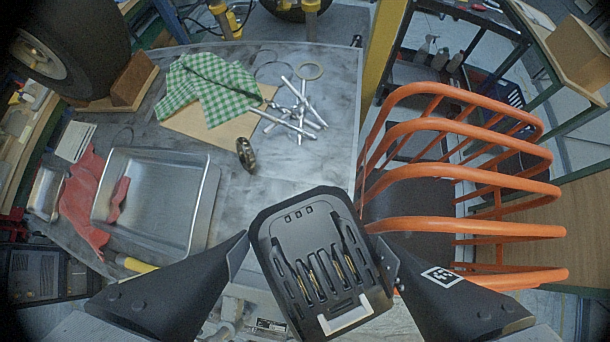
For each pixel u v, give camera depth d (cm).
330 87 41.7
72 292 67.3
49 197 33.3
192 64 40.0
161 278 5.9
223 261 8.5
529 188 39.9
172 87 42.6
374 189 62.8
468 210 110.6
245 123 38.4
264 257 10.8
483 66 156.0
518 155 78.8
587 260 34.6
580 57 39.0
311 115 39.4
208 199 31.2
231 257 9.1
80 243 30.1
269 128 34.6
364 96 68.1
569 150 115.3
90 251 29.8
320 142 37.5
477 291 5.6
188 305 5.4
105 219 29.4
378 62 52.9
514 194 74.9
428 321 5.7
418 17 178.5
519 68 160.9
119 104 38.4
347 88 41.7
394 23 40.2
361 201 77.8
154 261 30.1
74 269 73.1
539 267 45.4
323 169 35.8
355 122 38.9
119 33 27.4
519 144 43.7
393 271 9.2
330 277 9.5
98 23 21.5
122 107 39.4
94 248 29.9
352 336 90.2
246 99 40.2
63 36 17.3
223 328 18.9
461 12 59.3
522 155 91.0
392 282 9.1
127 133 39.2
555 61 49.5
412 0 61.4
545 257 52.0
